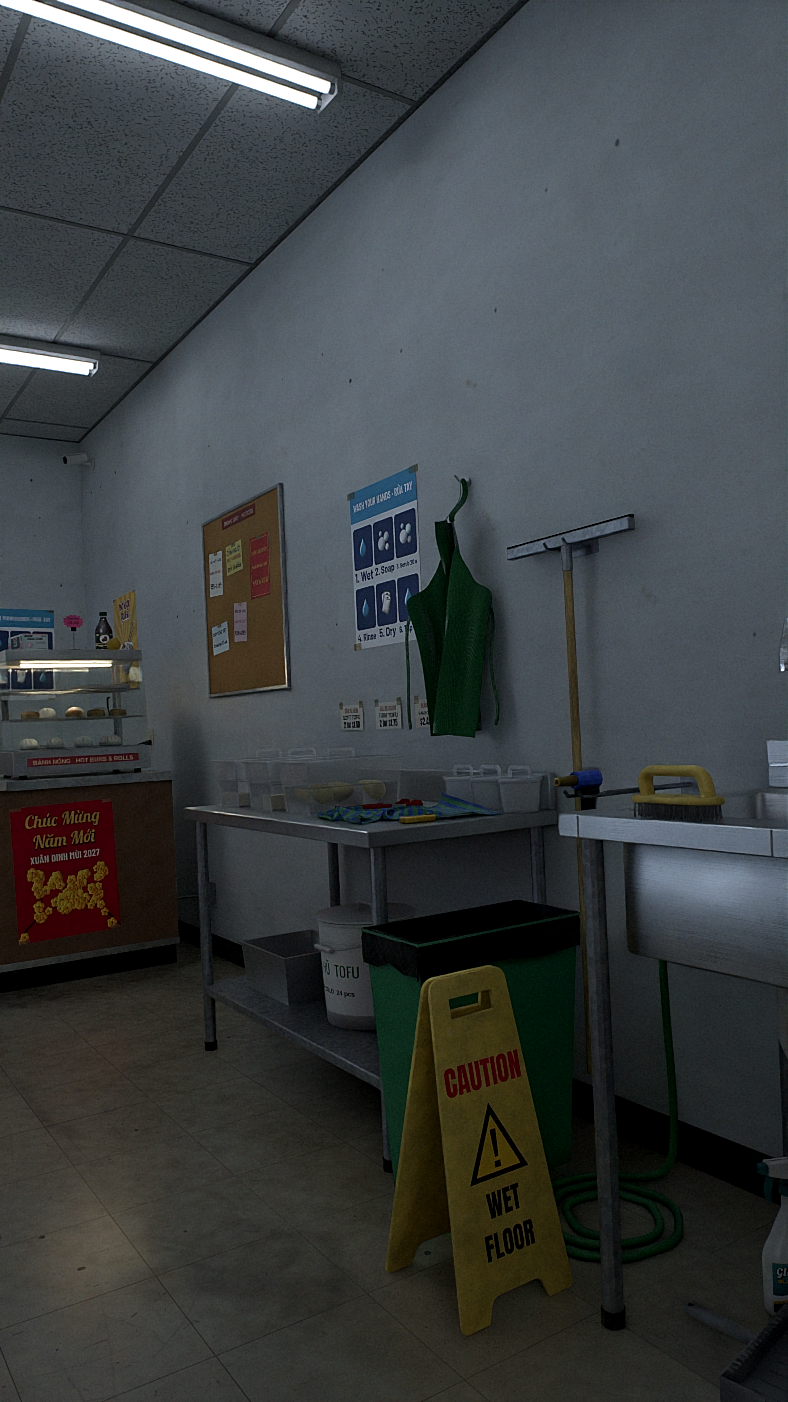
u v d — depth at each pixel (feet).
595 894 5.485
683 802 4.851
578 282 8.132
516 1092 5.999
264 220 12.120
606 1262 5.459
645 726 7.665
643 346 7.559
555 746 8.549
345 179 11.247
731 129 6.802
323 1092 9.279
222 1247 6.532
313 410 12.071
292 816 9.067
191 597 15.672
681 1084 7.453
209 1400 5.005
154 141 10.355
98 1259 6.437
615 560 7.882
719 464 6.995
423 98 9.836
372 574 11.004
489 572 9.251
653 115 7.390
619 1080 8.005
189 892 16.138
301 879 12.712
